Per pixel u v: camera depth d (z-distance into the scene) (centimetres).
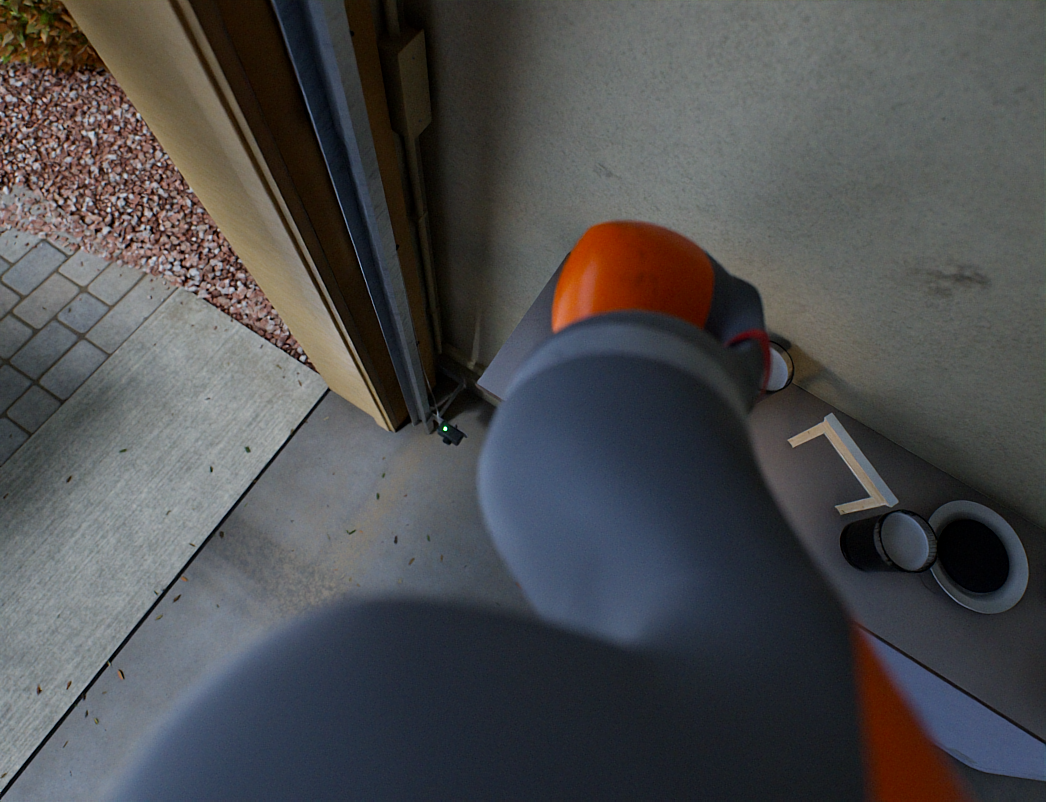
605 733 12.4
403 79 78.1
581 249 43.2
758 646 16.8
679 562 20.0
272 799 10.9
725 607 18.2
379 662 13.3
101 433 174.5
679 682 14.7
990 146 51.8
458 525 175.0
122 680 153.5
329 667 13.2
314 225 84.5
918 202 59.6
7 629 155.0
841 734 14.6
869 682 16.7
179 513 168.9
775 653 16.6
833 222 67.1
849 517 89.2
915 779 14.5
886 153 57.3
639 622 19.8
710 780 12.1
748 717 14.1
